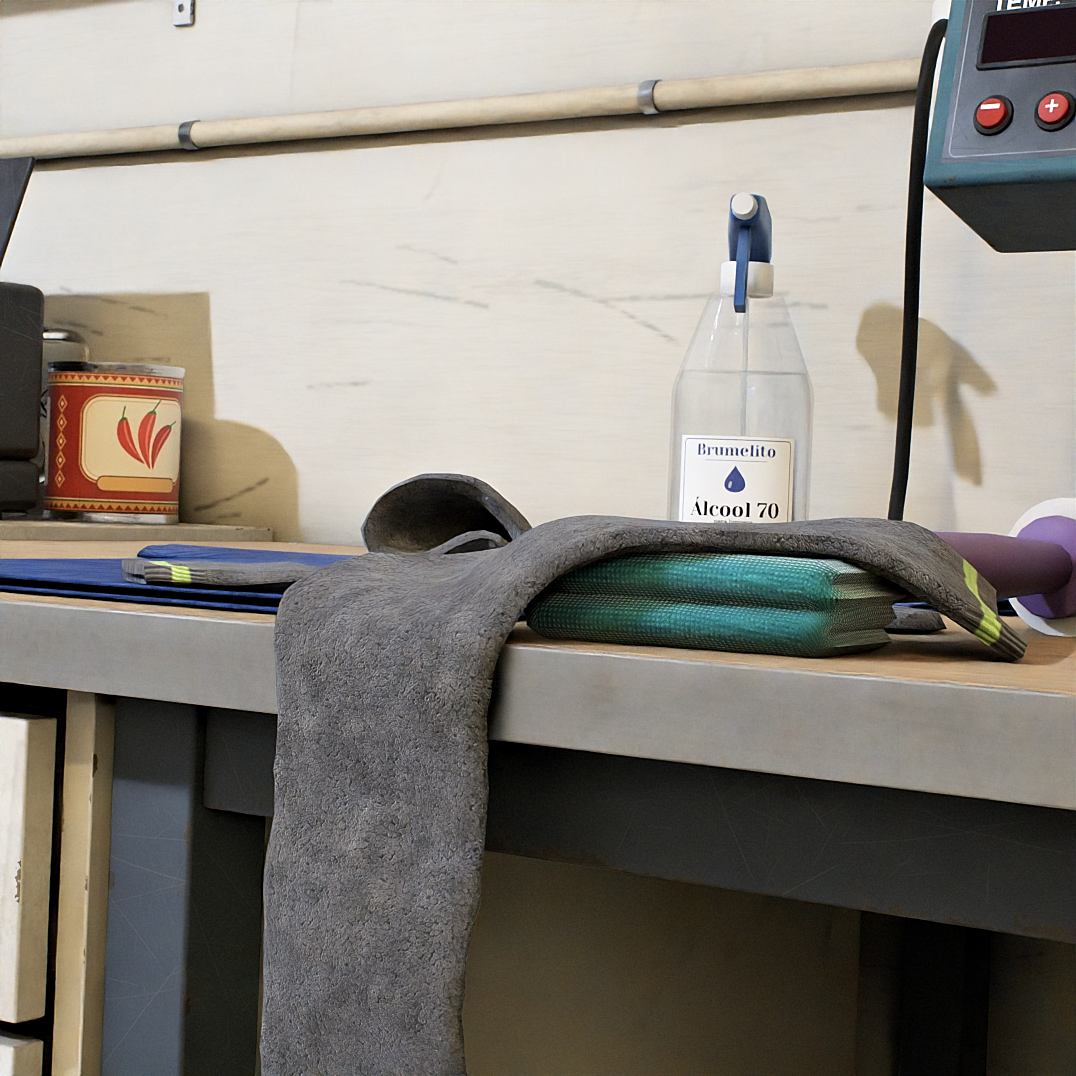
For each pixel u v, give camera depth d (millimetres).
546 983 1028
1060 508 807
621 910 1079
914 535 708
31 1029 1057
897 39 1421
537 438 1579
